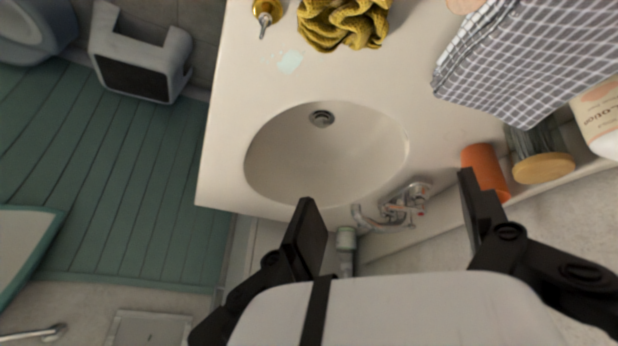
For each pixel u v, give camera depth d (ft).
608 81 1.302
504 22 0.950
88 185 4.092
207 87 5.383
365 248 3.271
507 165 1.904
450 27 1.210
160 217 4.280
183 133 4.909
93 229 3.915
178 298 3.989
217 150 2.069
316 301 0.345
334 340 0.296
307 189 2.906
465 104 1.298
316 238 0.566
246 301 0.456
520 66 1.089
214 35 4.463
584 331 1.473
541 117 1.265
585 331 1.471
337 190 2.826
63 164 4.087
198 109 5.184
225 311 0.460
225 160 2.175
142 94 4.565
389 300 0.316
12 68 4.384
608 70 1.086
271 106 1.666
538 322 0.257
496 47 1.025
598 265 0.323
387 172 2.331
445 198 2.342
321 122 2.406
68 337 3.474
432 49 1.303
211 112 1.734
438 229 2.341
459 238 2.226
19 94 4.271
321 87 1.526
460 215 2.169
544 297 0.353
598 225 1.492
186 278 4.103
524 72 1.117
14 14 4.291
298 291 0.375
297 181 2.906
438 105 1.592
